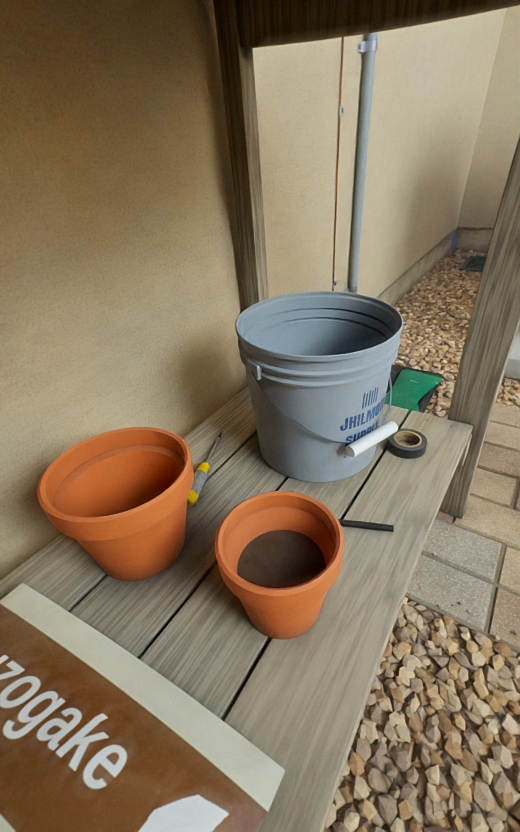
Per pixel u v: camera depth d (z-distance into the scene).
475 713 0.646
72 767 0.353
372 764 0.607
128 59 0.604
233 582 0.417
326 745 0.415
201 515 0.636
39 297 0.572
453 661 0.697
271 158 0.898
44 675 0.423
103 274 0.638
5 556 0.635
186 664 0.474
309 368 0.550
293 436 0.630
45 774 0.349
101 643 0.464
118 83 0.599
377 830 0.558
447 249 2.429
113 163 0.614
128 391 0.731
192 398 0.877
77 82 0.557
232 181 0.817
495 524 0.903
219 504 0.652
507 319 0.673
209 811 0.350
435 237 2.126
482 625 0.741
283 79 0.873
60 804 0.335
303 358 0.537
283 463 0.678
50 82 0.534
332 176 1.126
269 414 0.632
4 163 0.511
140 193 0.659
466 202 2.352
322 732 0.422
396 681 0.673
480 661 0.696
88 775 0.350
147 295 0.713
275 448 0.670
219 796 0.361
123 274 0.666
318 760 0.407
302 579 0.467
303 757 0.409
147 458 0.591
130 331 0.703
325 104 1.017
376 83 1.197
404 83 1.344
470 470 0.841
